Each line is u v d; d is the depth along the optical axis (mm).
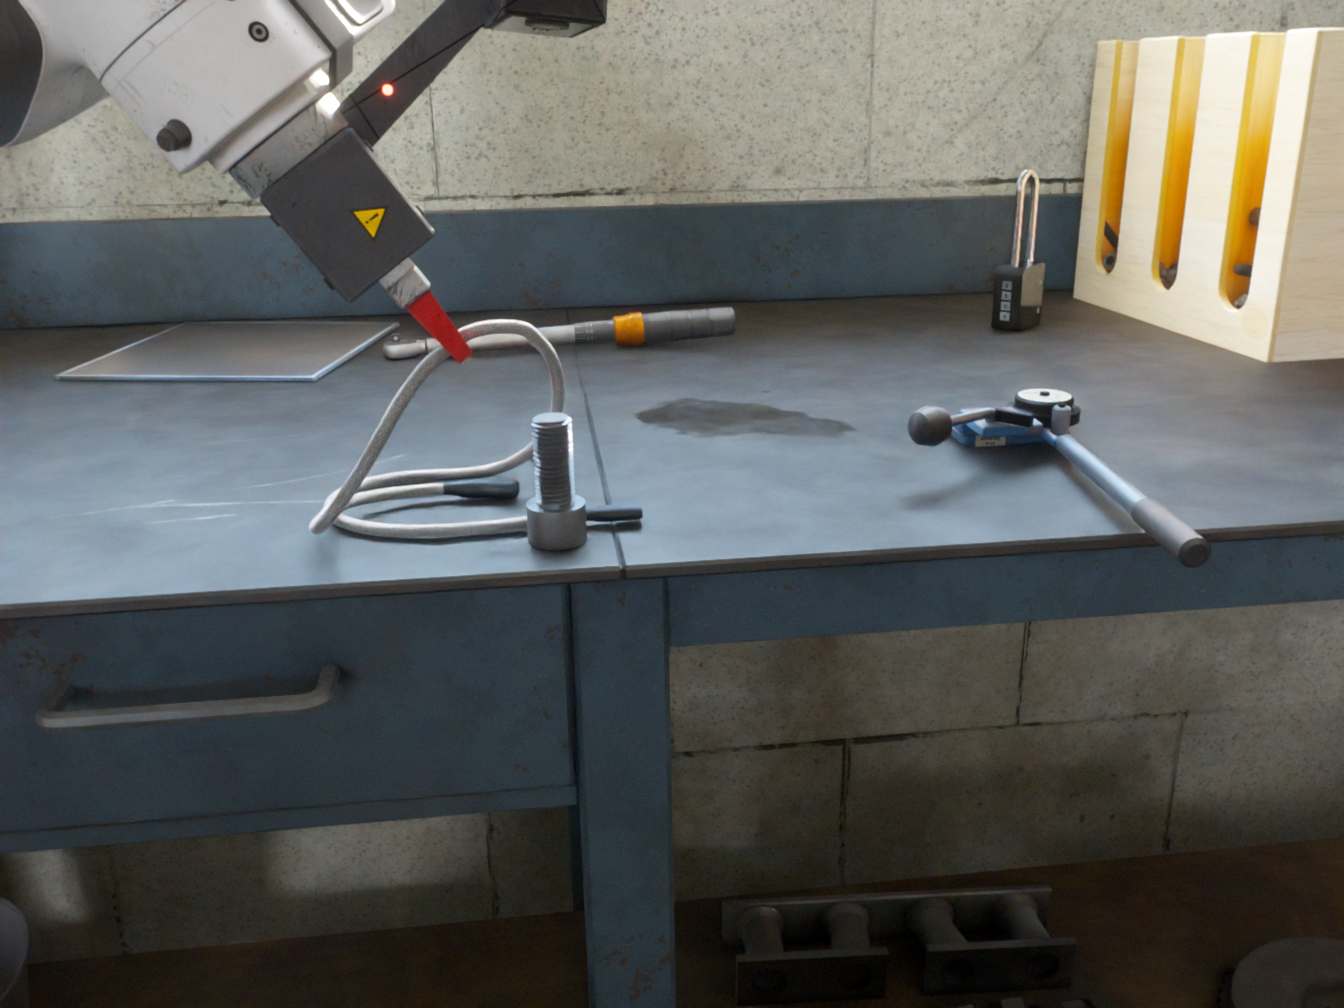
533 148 1224
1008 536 613
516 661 619
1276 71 994
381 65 520
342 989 1297
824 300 1259
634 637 623
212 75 473
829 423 815
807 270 1254
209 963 1338
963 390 895
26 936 1051
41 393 926
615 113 1223
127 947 1476
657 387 917
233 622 592
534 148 1225
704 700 1462
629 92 1218
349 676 609
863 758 1520
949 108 1266
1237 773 1604
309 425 829
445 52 525
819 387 910
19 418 857
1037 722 1536
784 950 1345
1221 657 1539
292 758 621
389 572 579
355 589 568
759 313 1196
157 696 600
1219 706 1564
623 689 632
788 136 1253
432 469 707
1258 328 972
